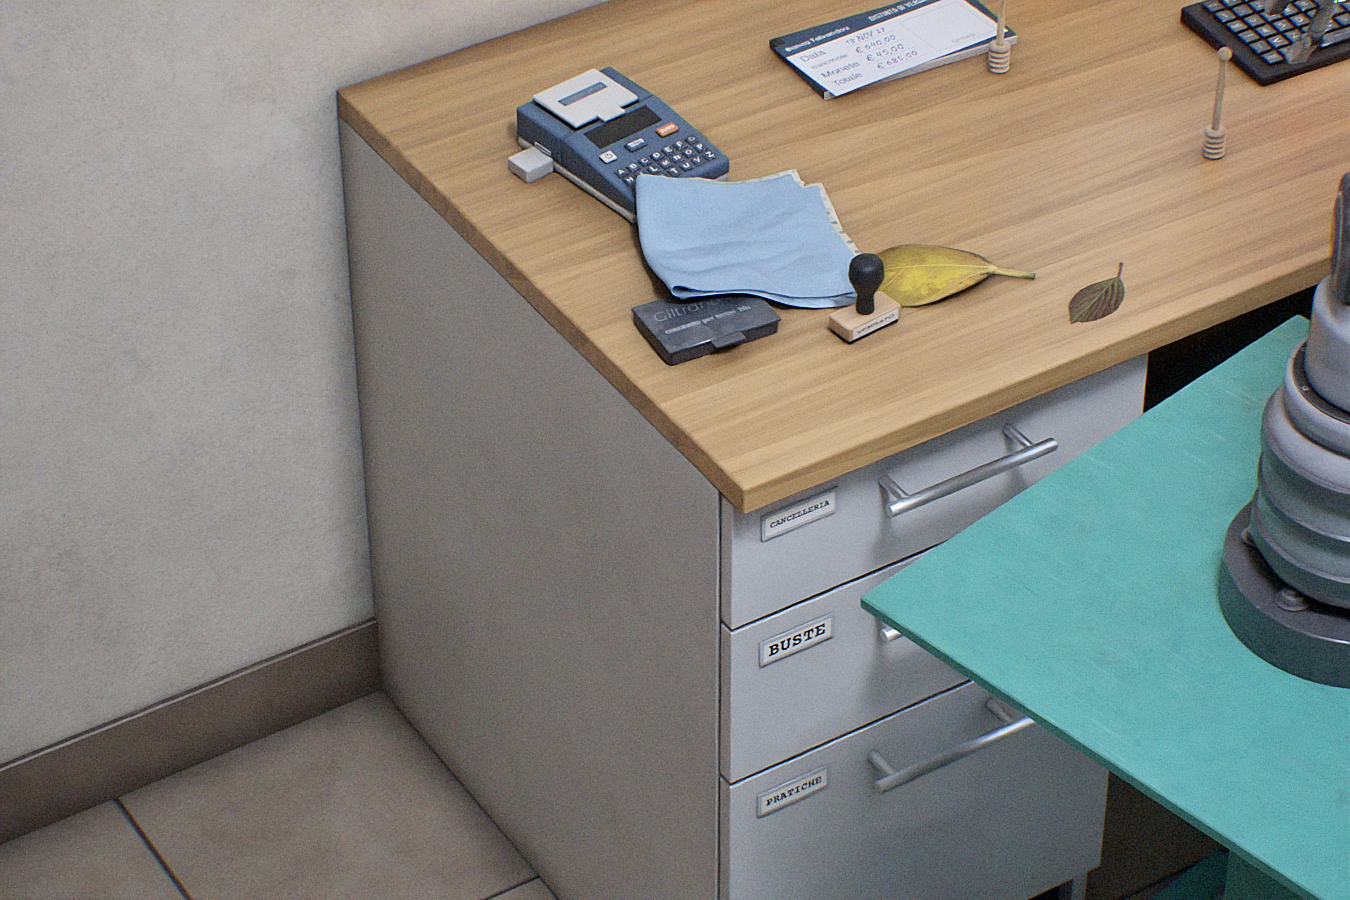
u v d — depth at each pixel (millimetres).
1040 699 2759
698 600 3083
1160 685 2771
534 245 3202
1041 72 3420
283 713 3792
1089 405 3148
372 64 3410
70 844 3674
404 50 3422
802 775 3204
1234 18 3460
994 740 3256
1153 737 2725
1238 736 2726
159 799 3724
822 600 3093
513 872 3640
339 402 3614
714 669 3101
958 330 3101
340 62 3389
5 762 3627
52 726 3636
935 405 3020
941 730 3280
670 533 3086
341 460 3657
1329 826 2650
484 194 3264
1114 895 3612
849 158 3308
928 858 3373
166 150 3334
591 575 3264
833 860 3296
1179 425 3022
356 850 3665
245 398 3545
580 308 3128
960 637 2815
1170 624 2826
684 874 3309
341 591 3755
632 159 3246
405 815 3705
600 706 3348
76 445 3461
